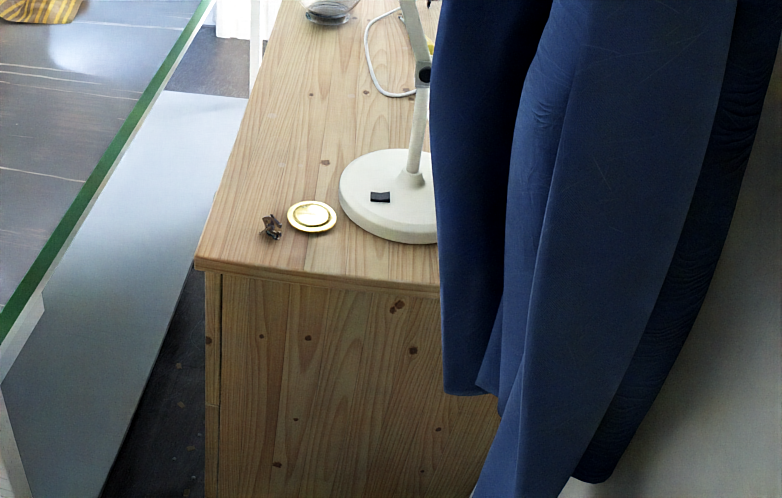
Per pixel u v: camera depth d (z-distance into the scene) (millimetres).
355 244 720
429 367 703
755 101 281
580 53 211
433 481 773
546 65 360
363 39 1202
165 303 1393
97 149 803
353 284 679
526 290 412
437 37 410
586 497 417
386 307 688
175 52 1076
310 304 713
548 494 288
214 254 721
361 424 763
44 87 951
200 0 1230
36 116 879
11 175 760
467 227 472
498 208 480
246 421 812
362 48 1169
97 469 1029
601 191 220
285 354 750
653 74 211
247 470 852
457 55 407
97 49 1059
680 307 315
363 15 1302
